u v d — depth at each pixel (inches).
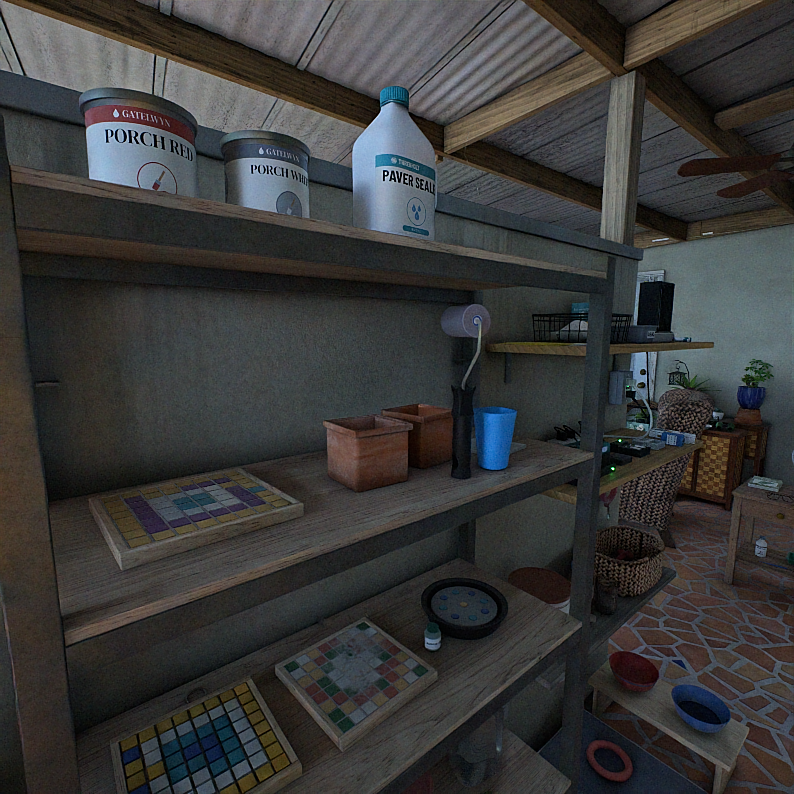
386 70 67.70
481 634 34.07
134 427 26.64
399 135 25.09
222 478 25.85
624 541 68.34
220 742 24.95
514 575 51.29
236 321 29.77
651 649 83.73
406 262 20.33
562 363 56.34
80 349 24.54
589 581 36.18
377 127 25.29
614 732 62.51
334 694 28.18
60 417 24.31
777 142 98.09
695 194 133.22
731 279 160.53
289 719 27.07
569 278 29.17
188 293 27.70
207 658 31.15
